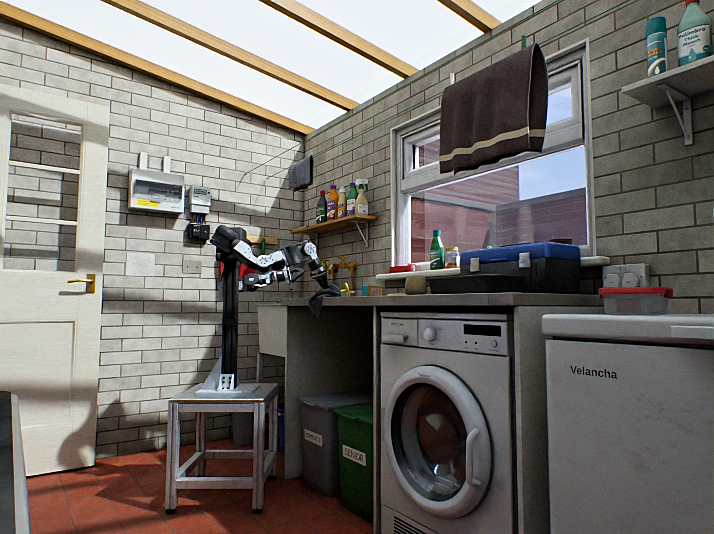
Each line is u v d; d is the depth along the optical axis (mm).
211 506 2140
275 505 2152
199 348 3167
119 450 2865
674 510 1020
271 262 2158
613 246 1767
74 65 2852
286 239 3577
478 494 1448
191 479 2076
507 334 1427
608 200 1790
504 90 1791
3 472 264
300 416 2543
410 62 2733
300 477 2505
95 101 2905
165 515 2047
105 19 2682
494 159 1890
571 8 1947
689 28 1485
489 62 2276
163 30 2717
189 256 3166
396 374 1821
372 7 2332
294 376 2537
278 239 3540
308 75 2994
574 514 1196
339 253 3241
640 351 1089
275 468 2470
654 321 1065
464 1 2175
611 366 1140
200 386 2429
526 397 1383
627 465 1100
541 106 1721
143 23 2676
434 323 1666
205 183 3256
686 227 1579
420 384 1667
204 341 3189
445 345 1620
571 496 1204
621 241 1745
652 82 1477
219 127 3336
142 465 2687
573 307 1546
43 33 2763
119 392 2883
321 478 2285
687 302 1566
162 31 2728
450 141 2016
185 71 3124
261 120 3520
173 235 3116
